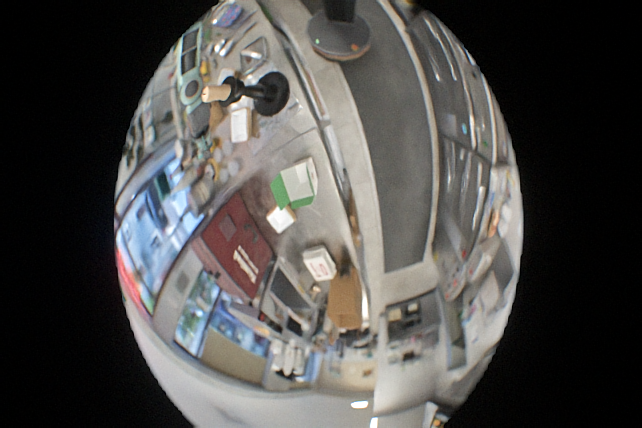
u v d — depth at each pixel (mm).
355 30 374
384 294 2515
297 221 639
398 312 2516
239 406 702
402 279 2156
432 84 452
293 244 731
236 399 859
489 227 298
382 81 752
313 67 803
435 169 1032
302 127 409
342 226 607
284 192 428
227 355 1522
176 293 931
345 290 667
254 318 528
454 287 764
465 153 419
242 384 1344
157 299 400
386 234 1678
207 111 176
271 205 616
